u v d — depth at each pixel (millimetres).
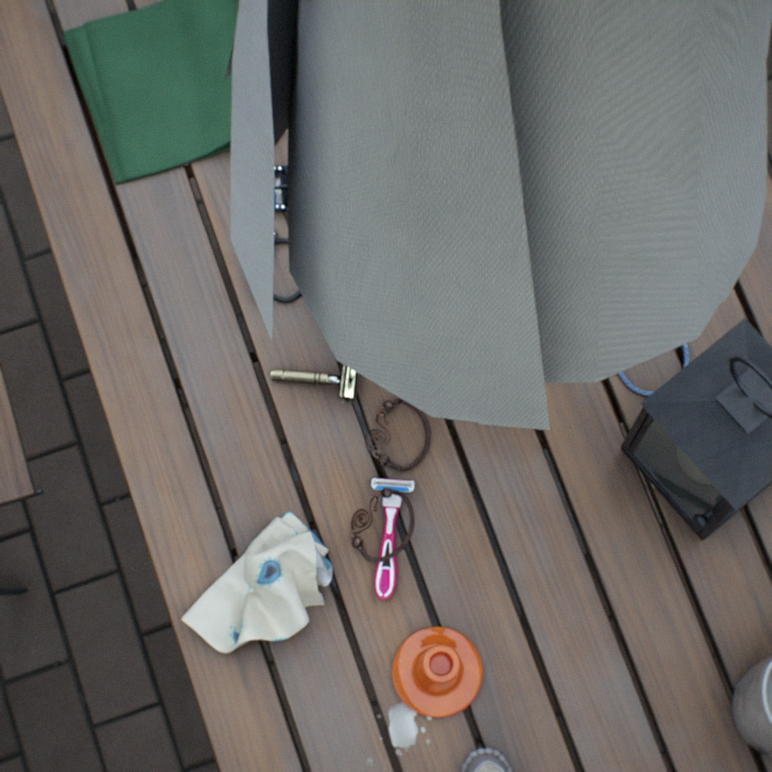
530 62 904
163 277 1898
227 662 1789
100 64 1959
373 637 1796
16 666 2524
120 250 1906
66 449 2609
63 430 2614
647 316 1243
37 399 2627
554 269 1137
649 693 1781
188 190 1925
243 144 1179
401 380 1293
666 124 975
